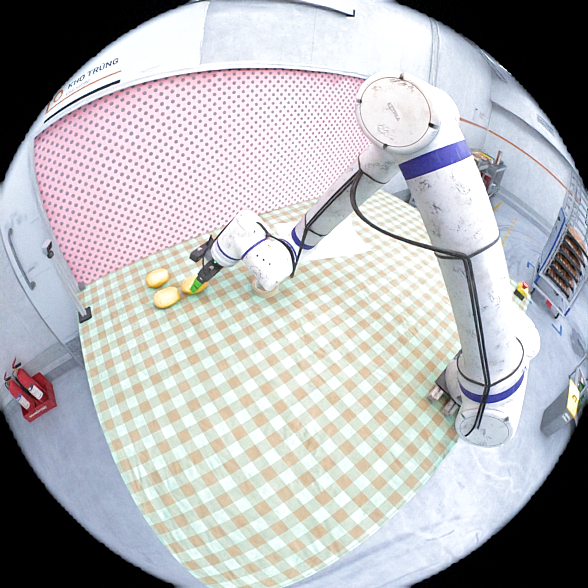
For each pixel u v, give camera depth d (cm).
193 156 93.4
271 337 85.0
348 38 126.7
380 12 107.5
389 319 93.1
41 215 61.5
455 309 39.9
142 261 105.9
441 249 33.6
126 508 98.1
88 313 83.0
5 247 70.8
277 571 37.6
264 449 61.2
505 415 37.1
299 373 77.0
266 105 95.7
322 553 42.1
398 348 84.8
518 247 330.1
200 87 74.4
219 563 37.5
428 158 29.1
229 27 85.1
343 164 147.7
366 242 124.6
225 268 105.5
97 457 116.4
